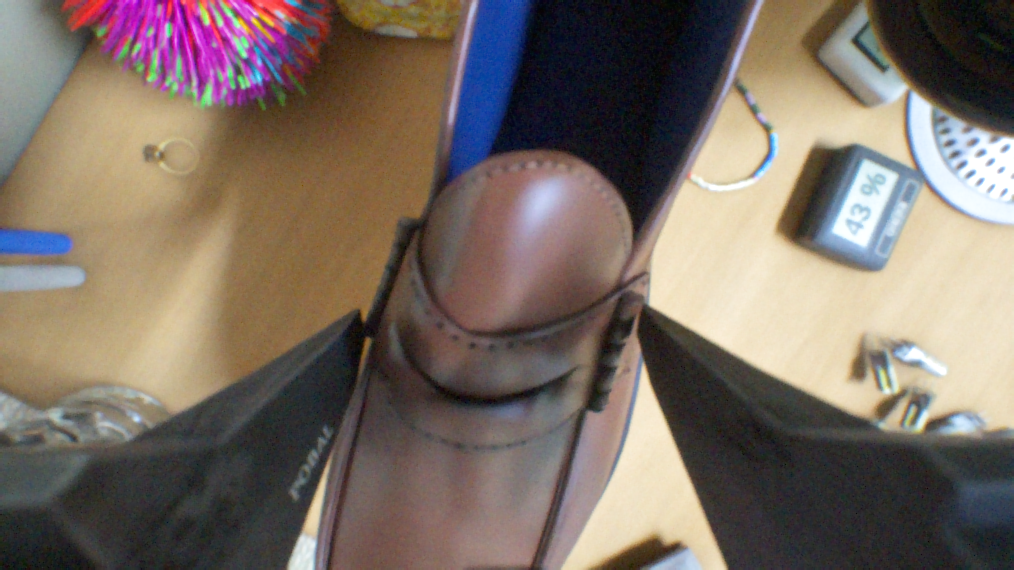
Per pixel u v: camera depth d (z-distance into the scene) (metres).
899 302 0.261
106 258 0.242
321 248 0.246
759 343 0.260
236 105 0.240
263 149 0.242
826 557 0.066
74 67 0.236
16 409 0.241
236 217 0.244
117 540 0.055
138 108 0.238
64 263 0.241
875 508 0.057
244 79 0.193
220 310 0.246
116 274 0.243
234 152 0.241
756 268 0.257
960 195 0.254
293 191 0.244
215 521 0.071
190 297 0.245
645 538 0.264
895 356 0.263
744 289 0.257
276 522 0.088
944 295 0.262
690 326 0.257
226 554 0.074
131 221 0.241
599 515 0.262
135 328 0.245
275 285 0.247
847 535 0.062
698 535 0.265
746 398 0.080
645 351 0.121
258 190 0.243
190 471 0.066
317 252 0.246
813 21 0.249
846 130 0.254
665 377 0.109
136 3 0.164
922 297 0.262
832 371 0.262
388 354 0.104
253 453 0.080
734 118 0.251
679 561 0.249
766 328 0.259
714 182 0.253
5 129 0.227
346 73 0.241
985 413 0.268
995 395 0.267
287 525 0.091
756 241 0.256
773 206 0.255
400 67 0.242
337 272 0.248
